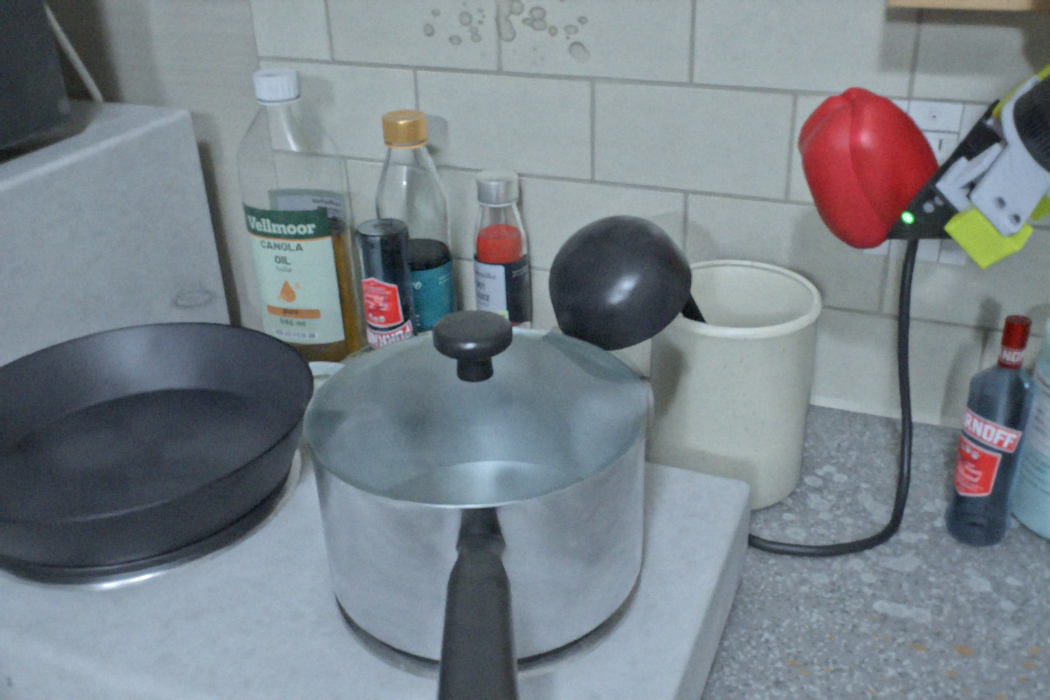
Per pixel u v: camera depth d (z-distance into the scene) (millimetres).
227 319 975
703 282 736
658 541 564
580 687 473
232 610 526
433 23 809
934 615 613
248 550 568
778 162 756
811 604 624
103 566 544
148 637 510
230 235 996
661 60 755
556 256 576
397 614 468
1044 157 520
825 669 577
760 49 725
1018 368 616
